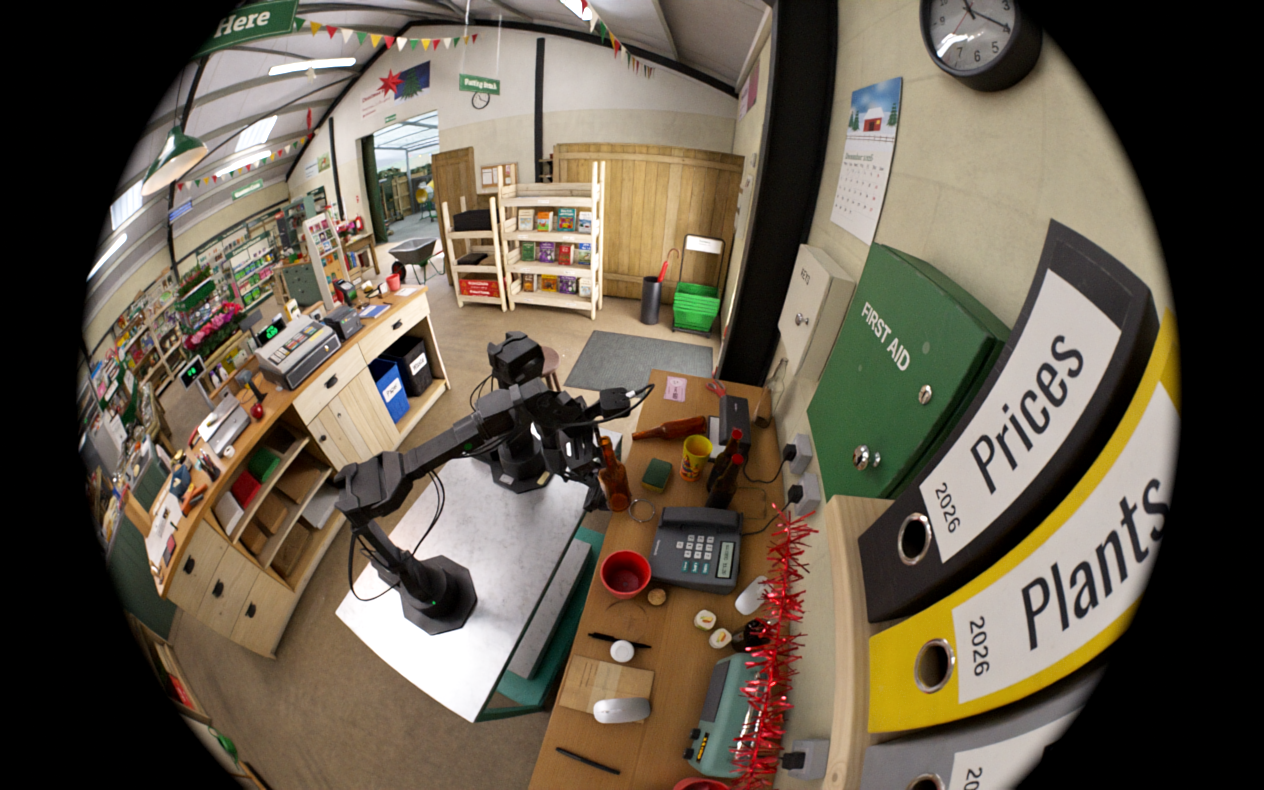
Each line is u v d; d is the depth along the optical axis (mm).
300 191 5641
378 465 423
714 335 3452
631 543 819
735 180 2863
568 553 1409
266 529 1028
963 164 249
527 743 867
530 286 3675
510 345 679
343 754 490
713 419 1168
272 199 5105
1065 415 54
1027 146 108
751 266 1194
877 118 459
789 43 619
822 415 549
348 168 5238
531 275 3613
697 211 3161
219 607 467
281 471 1079
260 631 679
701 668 572
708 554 733
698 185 2983
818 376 845
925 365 278
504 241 3164
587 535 1589
